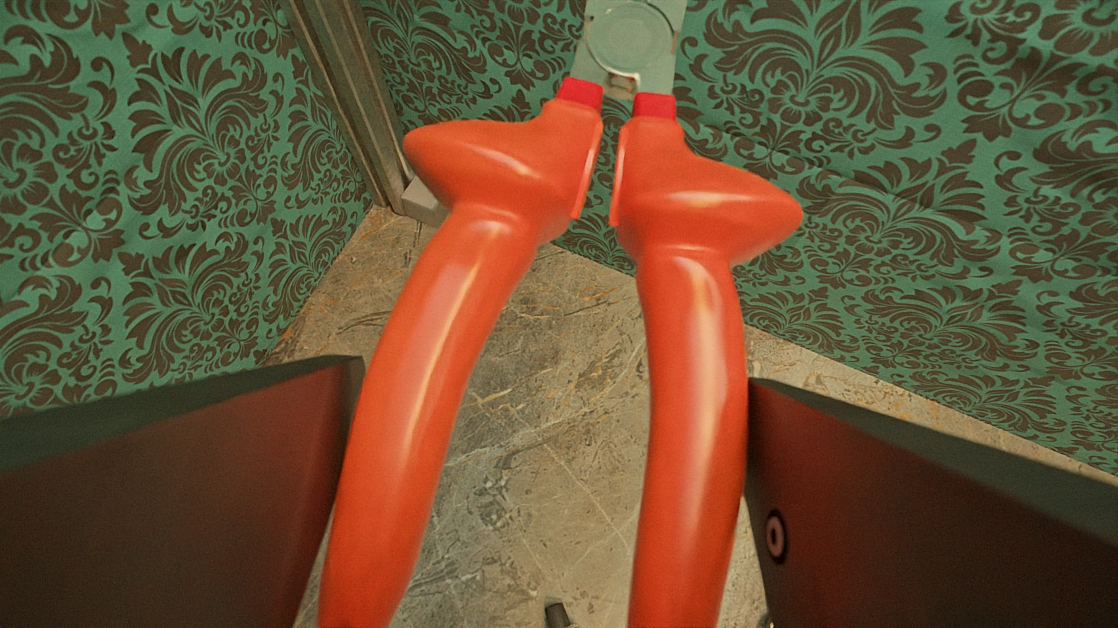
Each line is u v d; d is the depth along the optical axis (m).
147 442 0.053
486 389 0.444
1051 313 0.325
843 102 0.266
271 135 0.358
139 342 0.328
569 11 0.285
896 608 0.061
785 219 0.106
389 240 0.489
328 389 0.096
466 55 0.341
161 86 0.280
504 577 0.396
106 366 0.314
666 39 0.121
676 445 0.101
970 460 0.059
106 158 0.269
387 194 0.474
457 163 0.103
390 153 0.435
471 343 0.106
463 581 0.393
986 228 0.294
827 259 0.364
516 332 0.463
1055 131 0.238
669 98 0.117
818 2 0.232
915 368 0.428
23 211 0.246
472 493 0.415
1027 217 0.278
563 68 0.318
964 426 0.452
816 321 0.429
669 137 0.113
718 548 0.098
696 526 0.098
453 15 0.319
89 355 0.302
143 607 0.054
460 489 0.416
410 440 0.100
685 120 0.314
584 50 0.120
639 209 0.105
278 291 0.426
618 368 0.456
